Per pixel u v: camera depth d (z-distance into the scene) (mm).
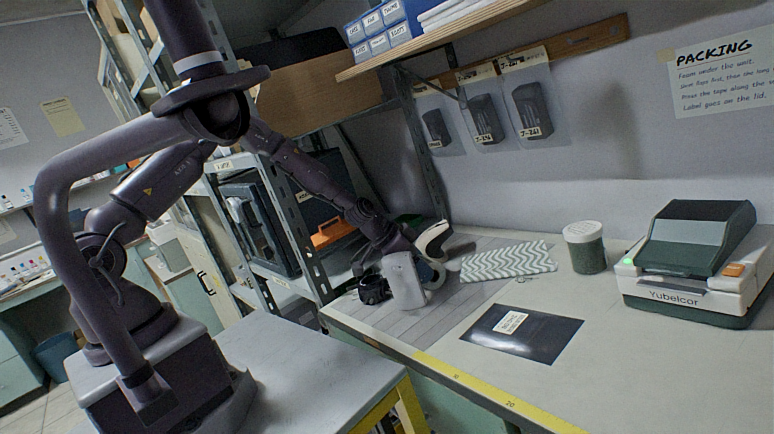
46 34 3599
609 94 757
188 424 630
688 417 468
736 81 616
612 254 813
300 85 1008
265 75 265
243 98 293
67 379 3328
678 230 612
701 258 564
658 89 696
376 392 641
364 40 919
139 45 1279
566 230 781
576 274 790
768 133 616
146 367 484
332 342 814
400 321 839
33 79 3569
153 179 663
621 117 759
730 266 546
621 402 512
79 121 3754
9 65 3483
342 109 1074
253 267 1436
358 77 1094
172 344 612
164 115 274
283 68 982
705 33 621
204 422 637
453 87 1000
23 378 3132
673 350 558
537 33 809
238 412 674
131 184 650
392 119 1256
